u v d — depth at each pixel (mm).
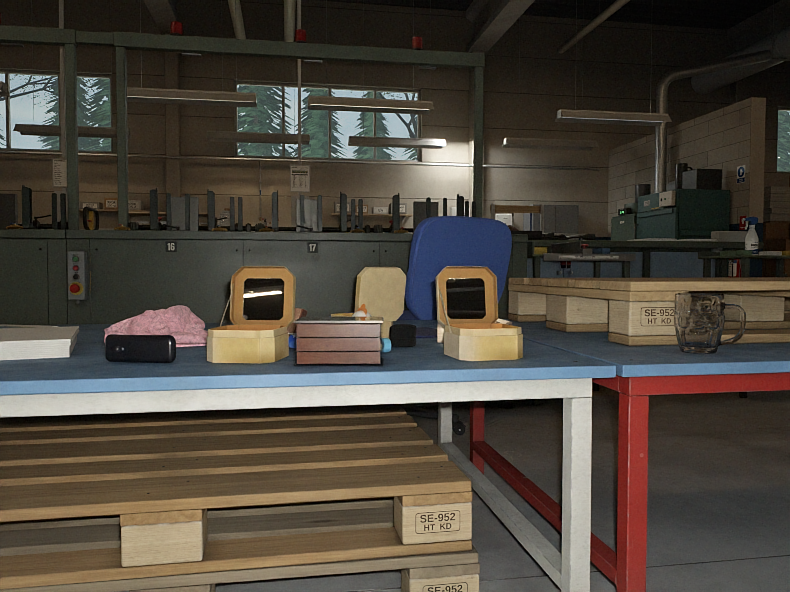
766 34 10787
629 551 1206
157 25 9537
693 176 8111
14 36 3346
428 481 1313
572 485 1182
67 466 1412
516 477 1806
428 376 1098
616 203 11014
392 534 1351
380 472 1372
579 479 1184
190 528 1217
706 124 8656
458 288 1362
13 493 1241
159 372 1071
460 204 3655
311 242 3173
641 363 1179
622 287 1482
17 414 1019
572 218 10754
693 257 4564
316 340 1142
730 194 8199
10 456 1488
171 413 1938
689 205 8013
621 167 10842
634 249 4491
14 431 1758
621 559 1226
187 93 7411
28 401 1021
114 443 1601
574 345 1463
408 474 1358
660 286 1459
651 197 8528
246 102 7697
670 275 4539
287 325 1305
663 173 9338
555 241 3944
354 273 3215
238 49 3537
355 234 3201
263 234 3125
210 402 1068
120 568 1198
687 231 7988
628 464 1201
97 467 1405
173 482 1306
